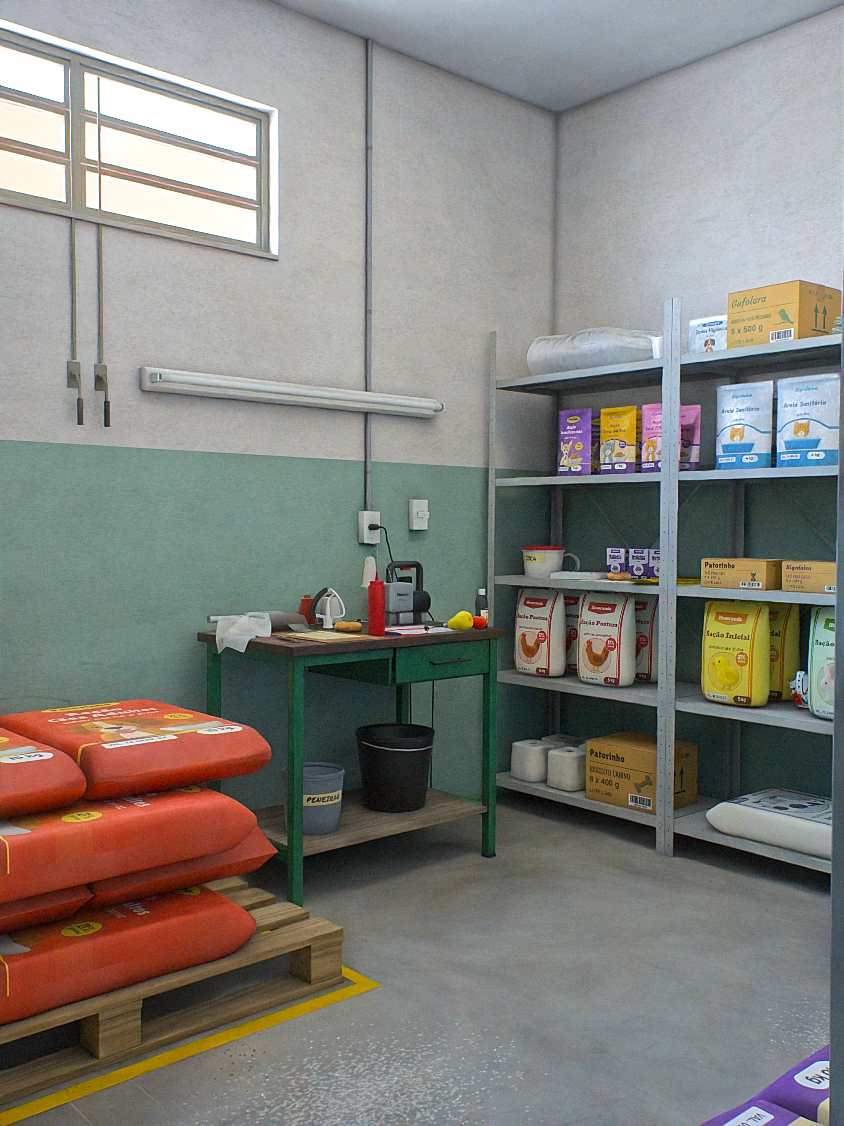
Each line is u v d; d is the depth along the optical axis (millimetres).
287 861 3214
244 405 3697
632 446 4012
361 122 3995
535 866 3658
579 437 4196
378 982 2729
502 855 3775
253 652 3335
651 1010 2588
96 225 3328
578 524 4647
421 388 4233
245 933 2548
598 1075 2283
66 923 2412
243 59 3655
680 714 4274
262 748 2715
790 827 3459
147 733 2669
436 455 4297
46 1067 2270
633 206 4402
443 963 2849
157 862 2406
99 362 3346
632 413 4015
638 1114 2137
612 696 3958
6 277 3151
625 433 4018
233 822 2520
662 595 3779
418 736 3846
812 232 3825
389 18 3830
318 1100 2177
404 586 3844
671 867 3662
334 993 2662
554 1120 2112
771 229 3943
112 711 2977
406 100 4136
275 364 3776
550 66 4216
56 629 3281
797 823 3443
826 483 3799
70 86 3251
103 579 3376
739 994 2682
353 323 3999
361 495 4049
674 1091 2224
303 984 2671
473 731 4484
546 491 4738
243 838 2540
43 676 3259
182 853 2446
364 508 4060
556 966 2836
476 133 4387
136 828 2367
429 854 3780
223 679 3675
